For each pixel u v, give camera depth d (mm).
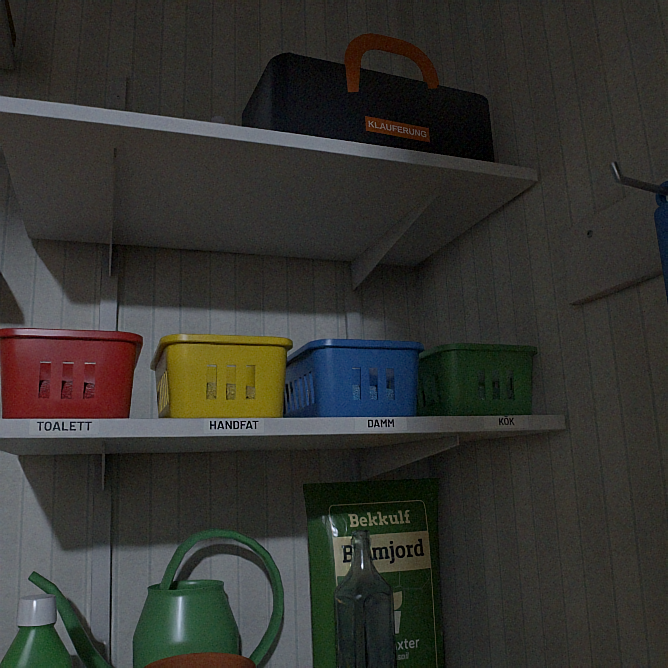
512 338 896
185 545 863
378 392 713
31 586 877
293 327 1086
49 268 975
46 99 1028
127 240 985
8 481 895
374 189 844
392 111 812
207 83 1129
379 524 949
